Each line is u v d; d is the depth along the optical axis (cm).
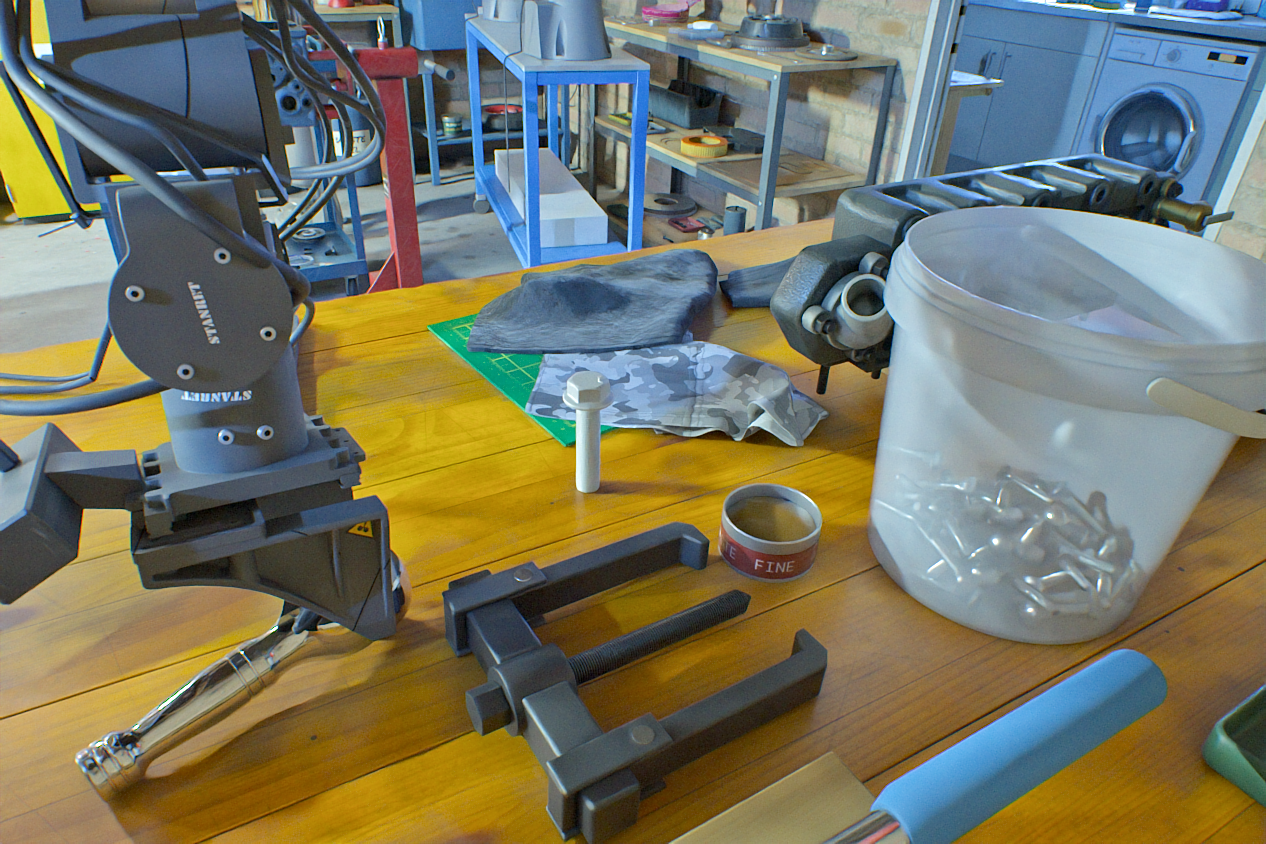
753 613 47.5
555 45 246.4
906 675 44.0
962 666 44.7
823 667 41.1
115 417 63.0
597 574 46.9
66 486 34.6
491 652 40.6
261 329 29.3
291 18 305.4
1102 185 68.2
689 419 63.4
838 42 271.0
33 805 36.2
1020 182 66.5
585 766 34.8
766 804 33.0
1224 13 339.9
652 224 335.5
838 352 62.4
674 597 48.4
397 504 55.0
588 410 52.3
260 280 28.9
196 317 28.4
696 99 334.4
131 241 27.0
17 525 30.0
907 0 243.9
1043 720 33.6
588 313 77.5
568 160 446.7
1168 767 39.7
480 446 61.2
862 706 42.2
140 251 27.2
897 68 252.8
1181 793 38.6
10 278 303.4
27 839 34.9
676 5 321.6
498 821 36.3
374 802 36.8
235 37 32.7
